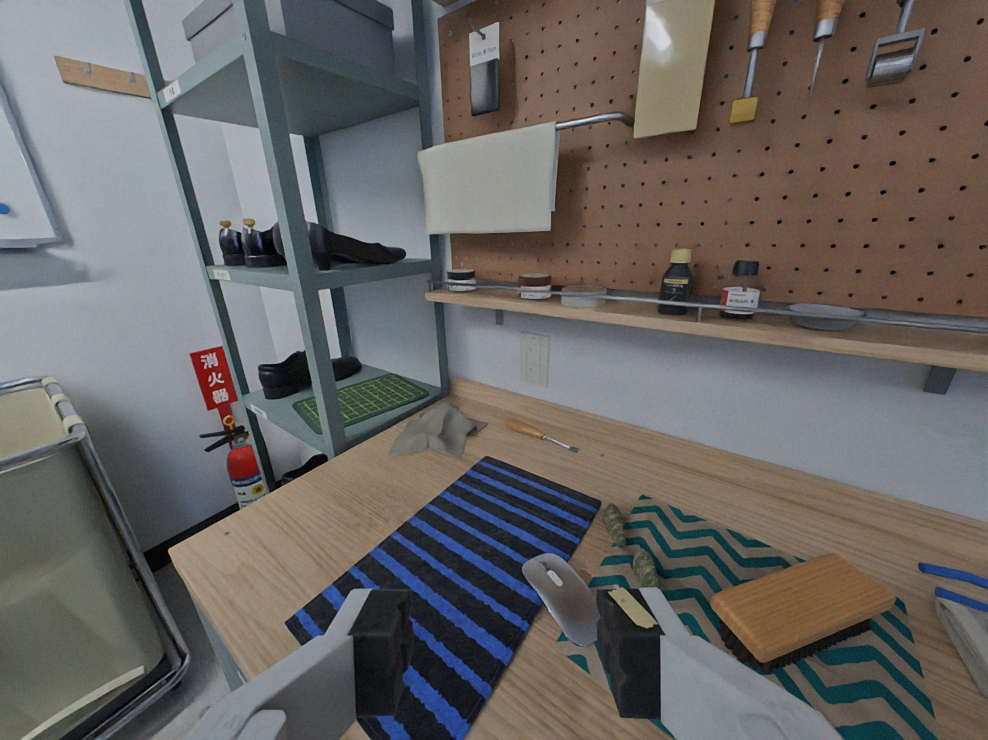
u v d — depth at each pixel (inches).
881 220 17.53
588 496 23.47
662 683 2.91
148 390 52.46
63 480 30.07
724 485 24.33
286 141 22.57
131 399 51.16
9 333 41.66
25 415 42.52
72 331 45.52
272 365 39.97
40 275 42.69
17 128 39.19
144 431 52.94
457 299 30.03
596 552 19.69
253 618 16.86
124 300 48.77
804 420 22.37
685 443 25.85
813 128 17.97
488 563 18.99
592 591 17.53
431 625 16.17
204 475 60.20
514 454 28.28
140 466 53.30
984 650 13.98
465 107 28.69
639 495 23.68
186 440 57.29
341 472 26.80
